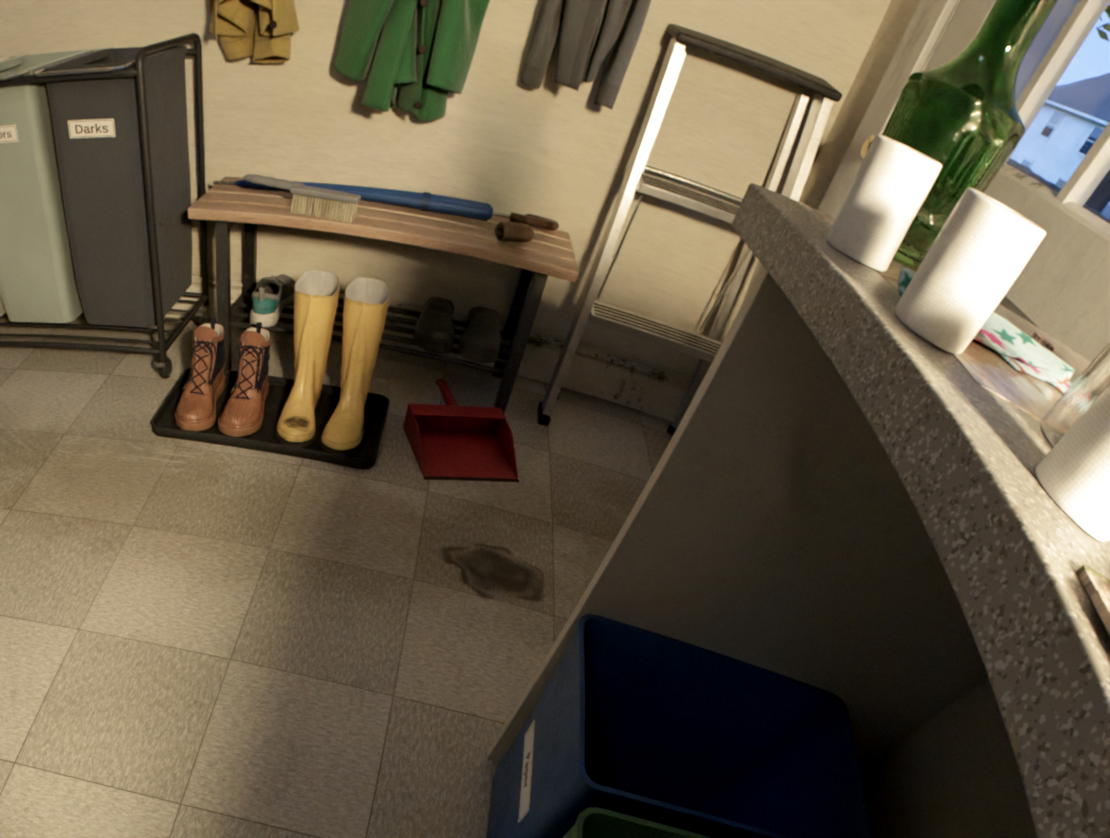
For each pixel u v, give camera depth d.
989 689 0.602
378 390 1.642
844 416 0.447
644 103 0.977
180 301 1.691
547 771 0.808
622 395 1.663
